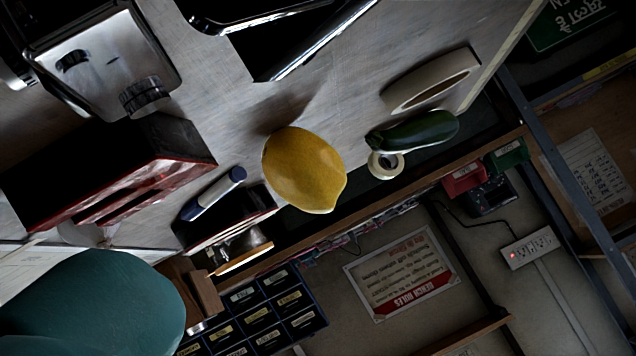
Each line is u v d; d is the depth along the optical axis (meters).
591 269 3.544
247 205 1.269
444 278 3.614
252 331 3.556
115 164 0.599
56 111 0.546
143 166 0.596
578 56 3.548
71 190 0.606
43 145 0.601
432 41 0.928
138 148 0.596
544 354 3.591
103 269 0.141
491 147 2.947
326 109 1.008
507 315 3.277
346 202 3.041
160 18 0.482
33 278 1.088
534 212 3.580
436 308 3.623
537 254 3.545
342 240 3.377
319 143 0.959
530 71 3.566
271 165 0.965
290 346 3.416
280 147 0.958
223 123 0.814
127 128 0.596
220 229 1.259
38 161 0.609
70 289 0.138
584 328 3.574
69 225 0.780
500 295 3.600
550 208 3.552
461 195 3.503
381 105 1.184
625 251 3.117
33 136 0.571
